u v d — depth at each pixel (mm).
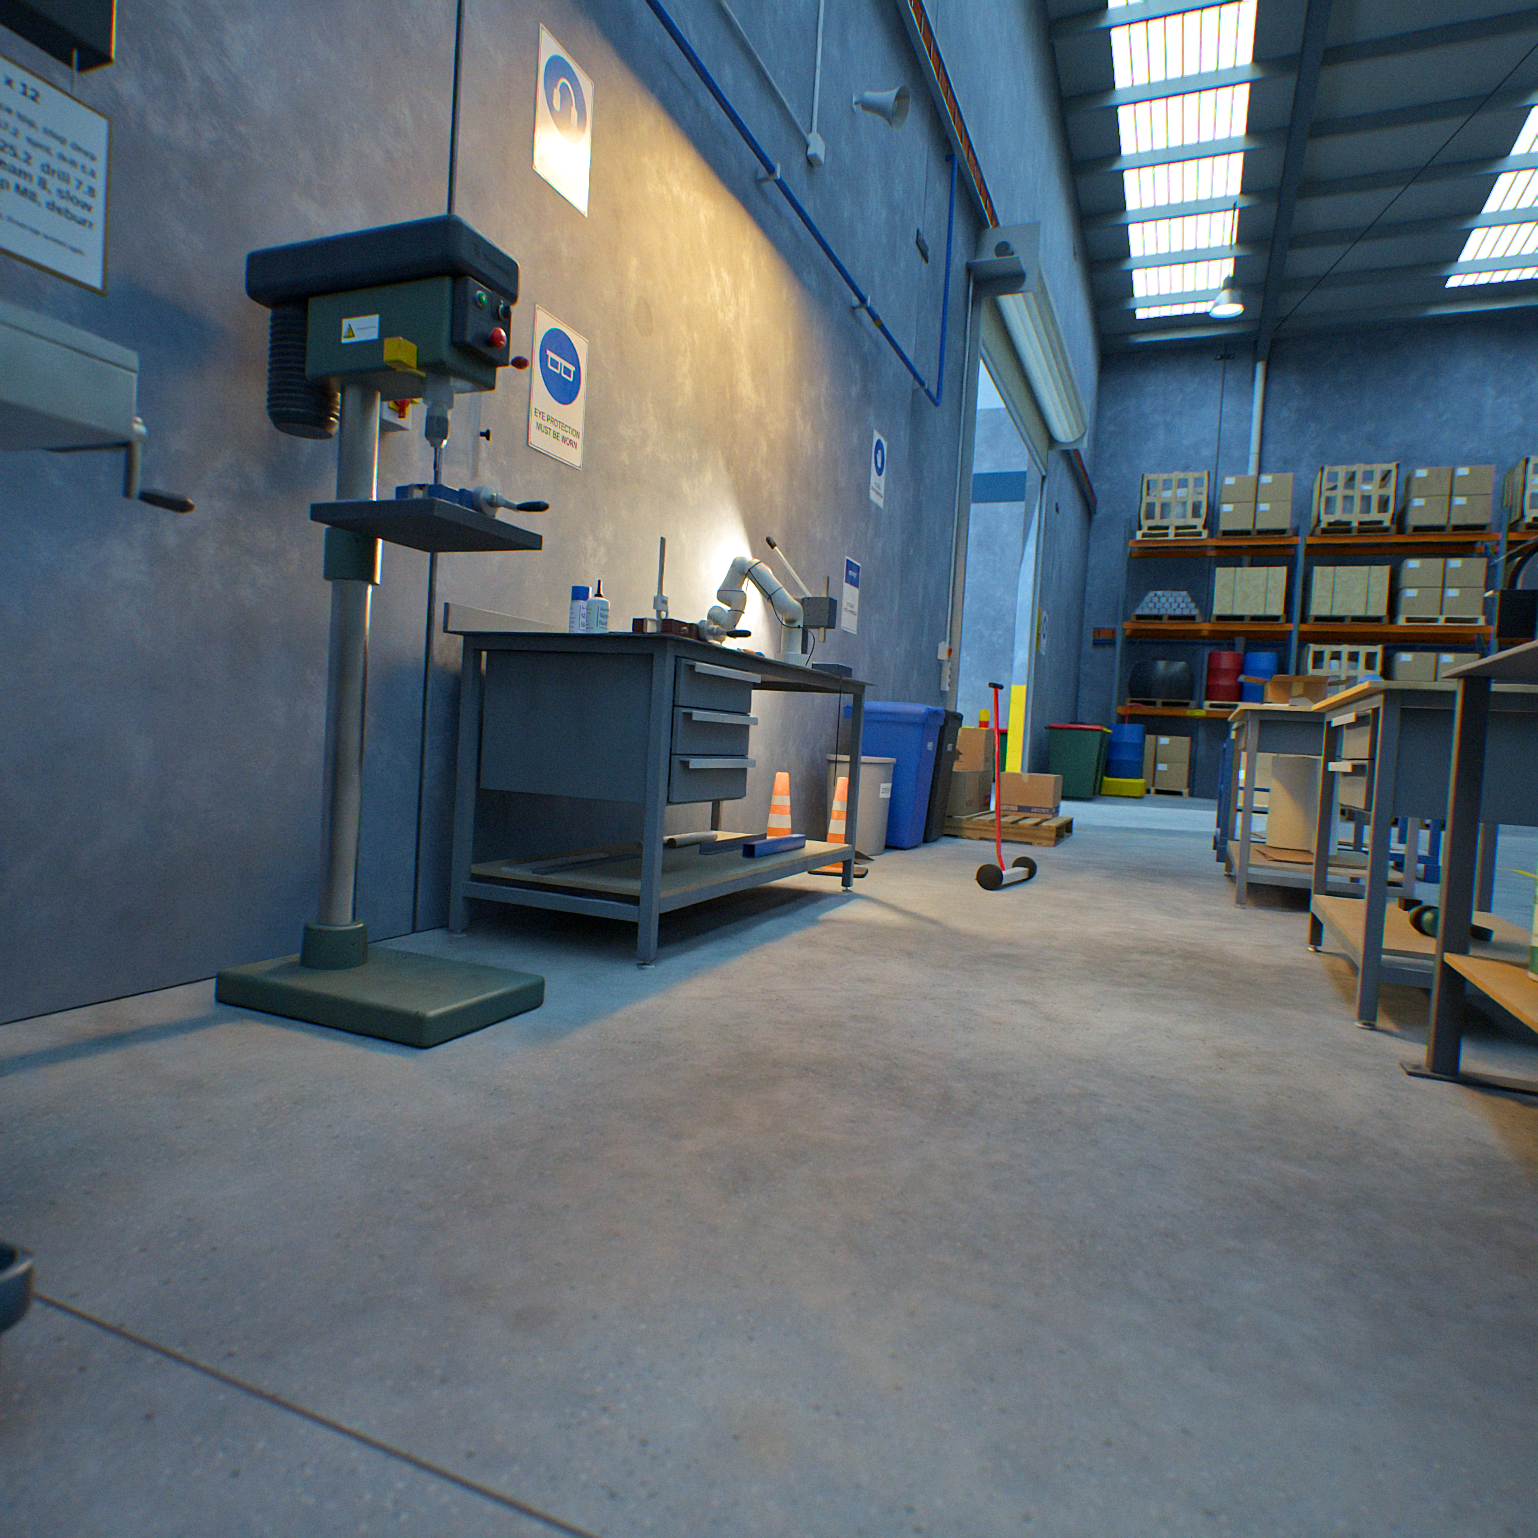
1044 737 14970
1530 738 2348
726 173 4305
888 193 6366
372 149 2525
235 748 2280
